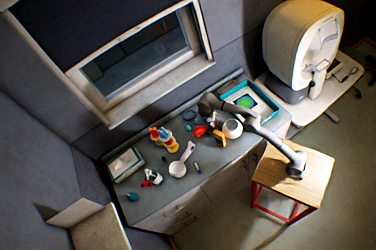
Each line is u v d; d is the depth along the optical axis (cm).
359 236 133.2
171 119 146.7
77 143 121.6
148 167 131.1
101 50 94.0
